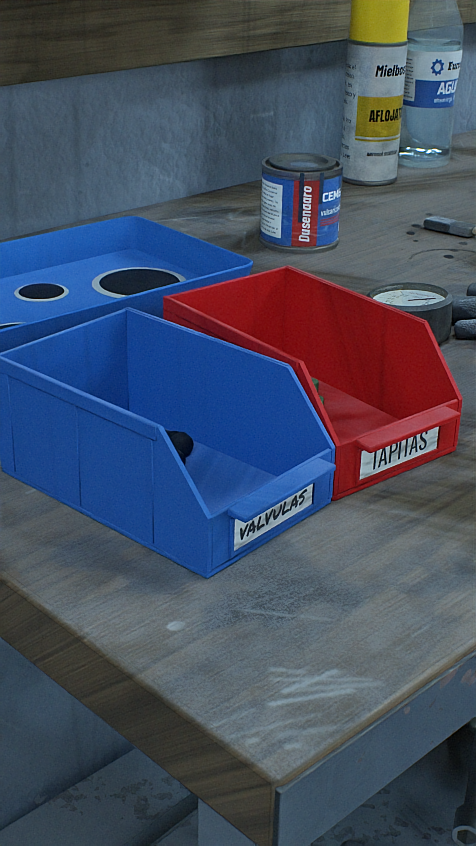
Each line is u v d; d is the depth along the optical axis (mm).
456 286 985
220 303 764
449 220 1124
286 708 497
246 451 683
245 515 572
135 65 1107
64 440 625
